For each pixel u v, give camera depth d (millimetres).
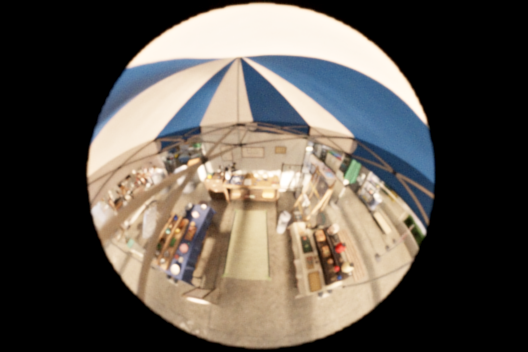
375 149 626
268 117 1981
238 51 190
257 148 2586
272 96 1225
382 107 201
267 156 2768
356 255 1006
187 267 823
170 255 801
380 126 322
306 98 828
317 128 1927
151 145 943
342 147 1215
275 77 725
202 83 674
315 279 746
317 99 694
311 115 1276
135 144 614
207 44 80
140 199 109
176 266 730
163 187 182
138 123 403
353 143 965
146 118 456
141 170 3151
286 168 2976
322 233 1218
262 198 2856
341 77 269
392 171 414
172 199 225
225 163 2914
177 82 422
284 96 1230
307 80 495
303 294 637
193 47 71
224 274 1226
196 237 1263
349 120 625
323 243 1128
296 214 2209
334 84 358
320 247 1083
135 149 653
